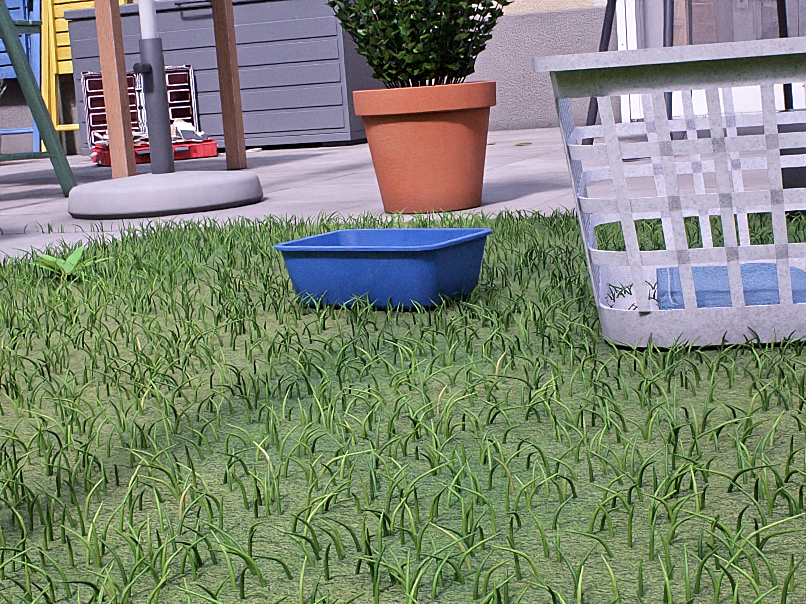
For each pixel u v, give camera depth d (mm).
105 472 934
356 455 929
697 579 645
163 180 2901
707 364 1039
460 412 1025
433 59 2486
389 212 2532
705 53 1089
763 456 791
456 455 911
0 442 1039
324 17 5198
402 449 919
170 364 1197
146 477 859
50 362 1343
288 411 1069
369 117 2486
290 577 705
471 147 2477
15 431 1070
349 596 676
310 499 839
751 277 1361
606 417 903
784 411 960
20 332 1511
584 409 946
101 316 1496
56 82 6279
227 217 2708
